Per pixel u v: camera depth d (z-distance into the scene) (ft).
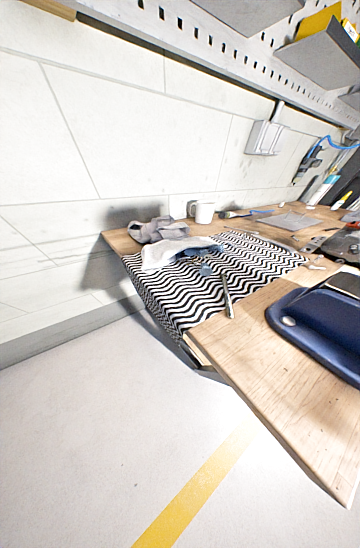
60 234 1.420
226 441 2.028
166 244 1.143
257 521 1.579
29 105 0.827
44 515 1.564
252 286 0.952
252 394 0.503
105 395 2.379
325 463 0.390
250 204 2.687
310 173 2.945
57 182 1.129
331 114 1.843
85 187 1.242
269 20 0.835
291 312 0.698
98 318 2.975
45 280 1.712
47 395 2.353
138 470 1.813
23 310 1.875
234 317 0.756
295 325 0.671
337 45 0.983
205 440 2.029
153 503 1.641
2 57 0.698
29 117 0.856
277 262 1.205
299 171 2.597
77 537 1.479
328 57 1.090
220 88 1.204
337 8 0.898
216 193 2.055
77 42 0.763
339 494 0.354
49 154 1.002
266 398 0.496
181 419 2.187
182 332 0.718
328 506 1.664
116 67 0.879
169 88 1.056
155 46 0.893
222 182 1.961
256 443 2.024
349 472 0.380
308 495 1.716
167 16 0.757
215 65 0.984
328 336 0.614
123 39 0.822
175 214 1.963
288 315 0.716
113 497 1.661
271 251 1.359
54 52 0.752
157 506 1.627
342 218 2.231
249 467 1.861
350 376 0.516
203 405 2.323
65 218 1.339
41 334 2.424
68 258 1.651
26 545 1.440
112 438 2.014
